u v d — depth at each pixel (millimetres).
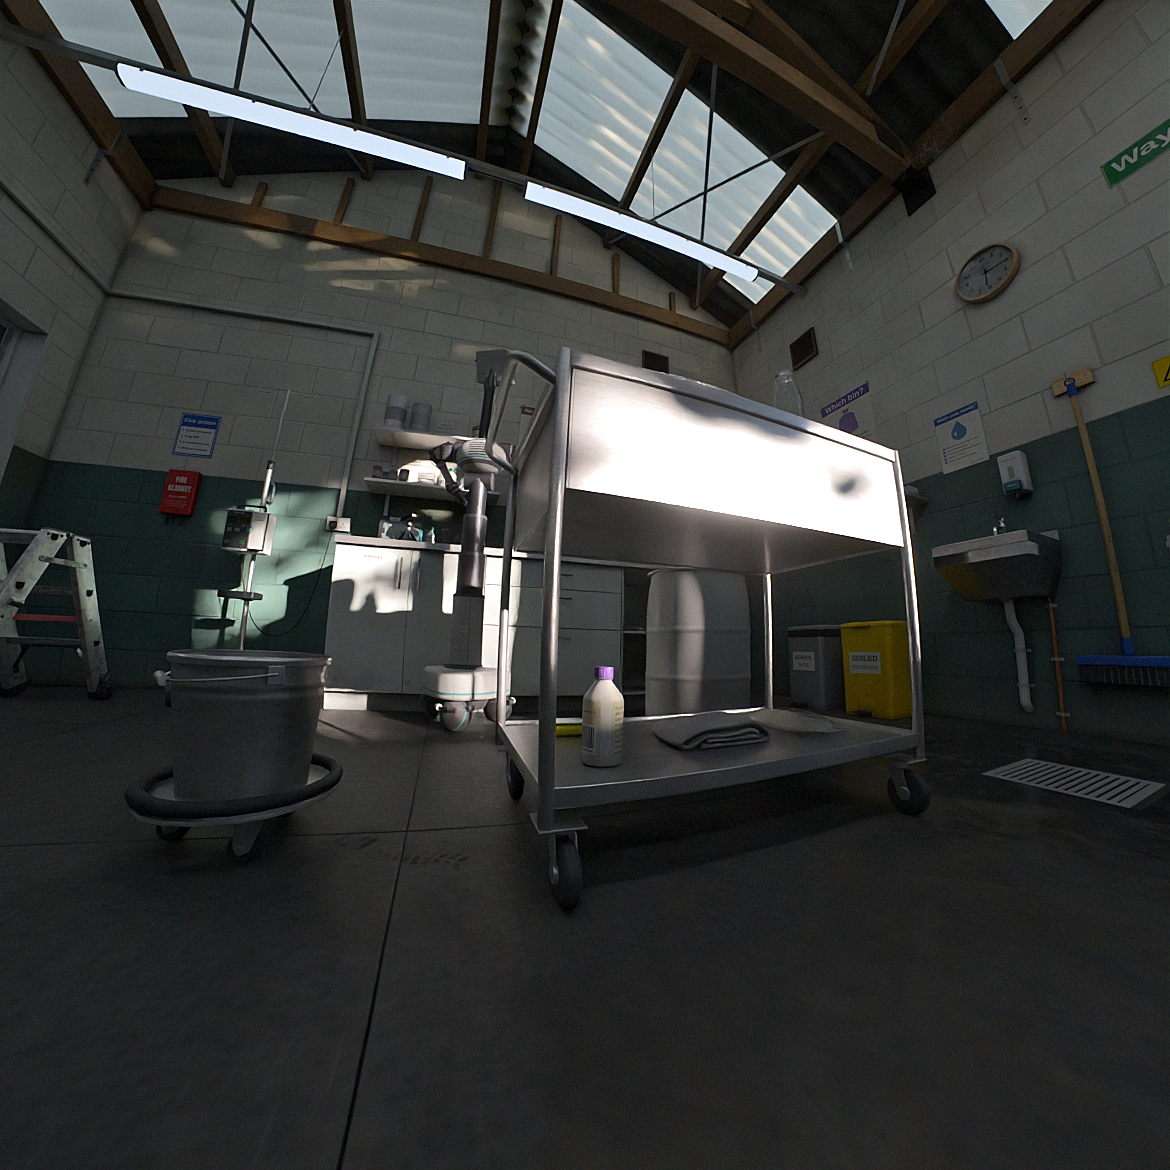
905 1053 309
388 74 2404
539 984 401
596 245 3658
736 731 887
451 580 2210
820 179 2627
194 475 2230
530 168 3342
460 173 2142
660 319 3715
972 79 1870
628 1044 332
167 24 1741
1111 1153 223
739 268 2809
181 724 574
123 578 2049
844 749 769
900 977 395
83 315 2051
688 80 2312
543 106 2839
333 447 2597
